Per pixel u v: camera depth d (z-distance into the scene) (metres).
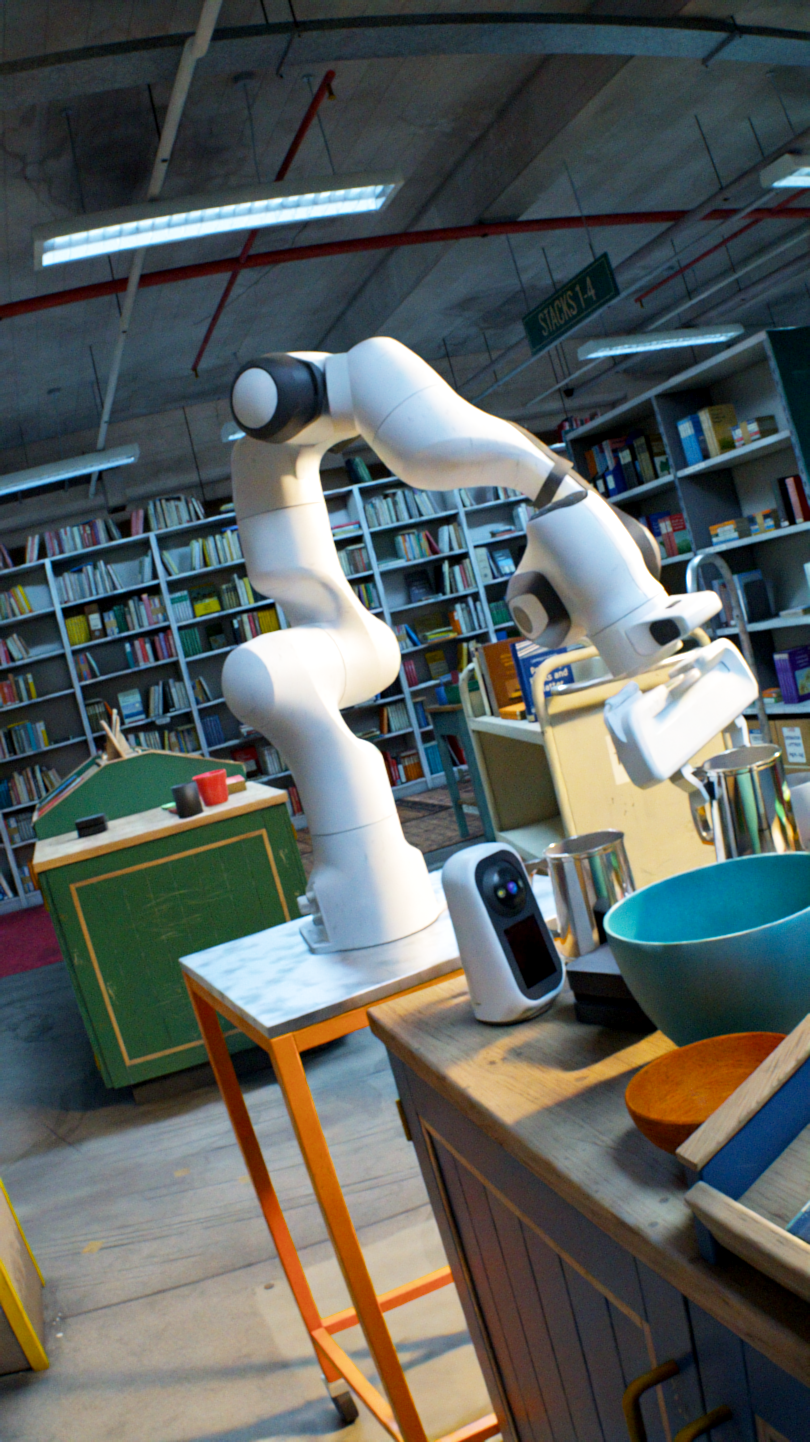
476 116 4.546
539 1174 0.738
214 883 3.367
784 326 8.425
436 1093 0.979
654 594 1.073
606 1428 0.778
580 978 0.938
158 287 5.748
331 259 6.074
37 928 6.871
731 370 4.670
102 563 8.061
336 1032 1.166
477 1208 0.974
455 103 4.364
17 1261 2.022
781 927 0.700
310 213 3.928
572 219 5.222
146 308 6.030
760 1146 0.535
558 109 4.129
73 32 3.030
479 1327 1.096
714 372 4.634
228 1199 2.521
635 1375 0.684
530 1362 0.949
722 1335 0.526
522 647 2.766
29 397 7.022
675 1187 0.626
